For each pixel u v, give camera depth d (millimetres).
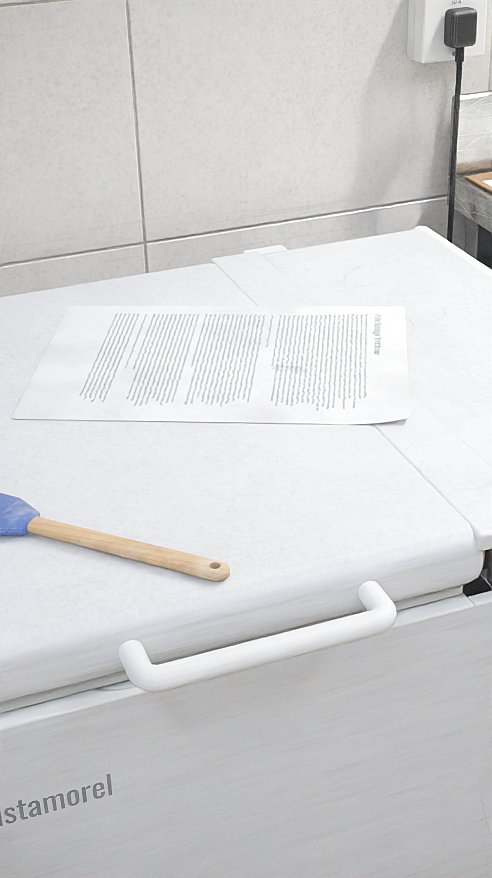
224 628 900
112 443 1084
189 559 911
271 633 929
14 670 853
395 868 1085
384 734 1006
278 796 996
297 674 945
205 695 922
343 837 1044
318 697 963
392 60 1513
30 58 1366
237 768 967
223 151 1490
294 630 881
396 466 1035
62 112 1404
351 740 996
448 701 1015
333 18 1464
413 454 1051
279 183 1534
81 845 947
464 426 1090
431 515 970
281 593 907
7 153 1404
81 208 1462
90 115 1417
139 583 904
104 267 1504
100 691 902
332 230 1588
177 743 934
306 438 1080
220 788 970
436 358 1208
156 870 986
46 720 882
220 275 1408
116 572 917
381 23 1487
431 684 999
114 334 1277
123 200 1475
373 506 983
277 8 1436
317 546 938
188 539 952
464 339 1243
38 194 1437
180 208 1504
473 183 1565
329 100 1508
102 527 970
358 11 1470
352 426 1096
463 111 1547
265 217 1548
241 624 904
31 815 916
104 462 1056
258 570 914
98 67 1396
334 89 1504
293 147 1519
